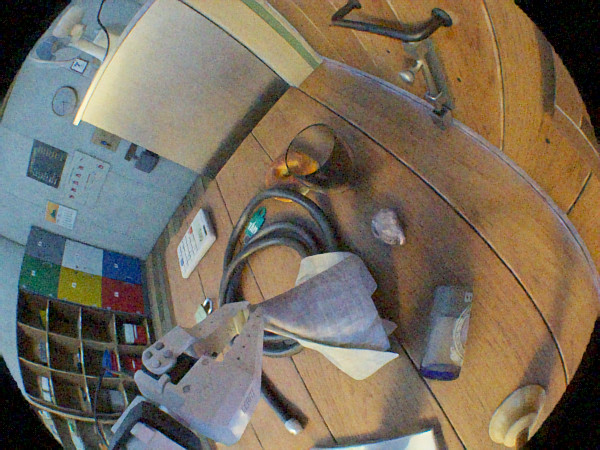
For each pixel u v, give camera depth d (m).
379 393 0.254
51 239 2.187
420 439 0.189
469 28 0.115
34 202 1.866
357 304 0.237
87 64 1.380
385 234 0.298
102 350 2.091
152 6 0.310
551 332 0.145
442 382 0.214
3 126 0.975
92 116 0.413
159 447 0.070
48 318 1.731
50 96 1.324
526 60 0.086
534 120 0.130
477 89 0.180
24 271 1.596
